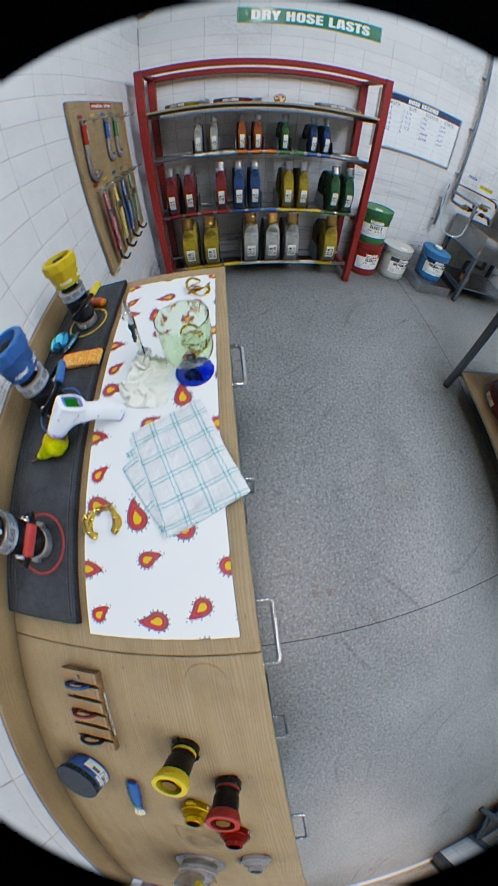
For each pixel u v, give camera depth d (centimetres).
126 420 54.9
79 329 64.3
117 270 108.6
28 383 40.3
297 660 106.1
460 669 98.5
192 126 102.2
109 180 74.4
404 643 108.0
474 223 170.1
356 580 122.0
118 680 34.6
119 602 40.6
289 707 95.4
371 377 170.3
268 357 173.1
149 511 47.3
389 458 148.0
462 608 113.6
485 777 51.4
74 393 55.3
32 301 52.1
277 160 139.5
